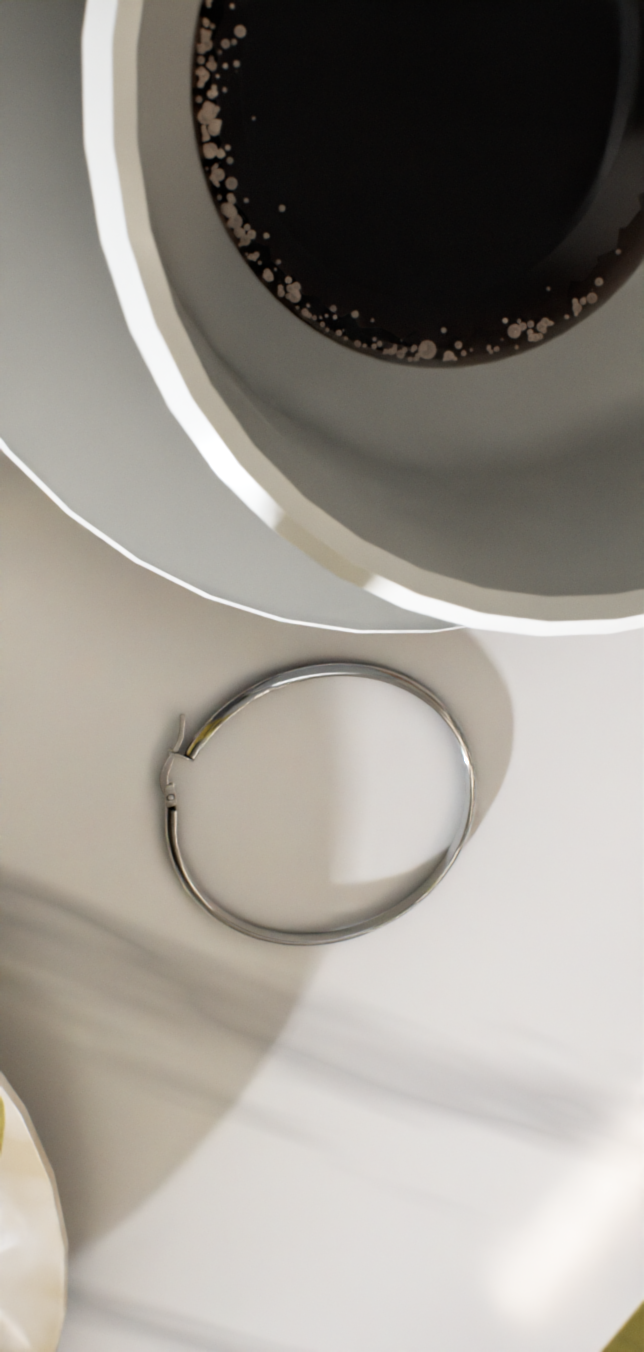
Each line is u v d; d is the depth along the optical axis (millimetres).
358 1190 254
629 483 155
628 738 227
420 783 222
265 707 210
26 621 196
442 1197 260
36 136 161
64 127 162
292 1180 250
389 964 235
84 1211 242
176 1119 238
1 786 206
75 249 167
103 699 204
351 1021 238
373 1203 256
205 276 156
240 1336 263
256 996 231
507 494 157
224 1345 263
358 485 145
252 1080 238
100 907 218
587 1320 283
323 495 130
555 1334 282
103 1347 256
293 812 219
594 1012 249
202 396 116
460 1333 276
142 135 146
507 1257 270
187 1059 234
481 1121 254
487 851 230
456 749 221
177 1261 251
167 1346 259
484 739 221
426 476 159
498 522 149
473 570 134
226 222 161
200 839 217
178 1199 246
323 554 124
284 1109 243
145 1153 240
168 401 116
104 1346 256
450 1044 245
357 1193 254
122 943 221
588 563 140
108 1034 228
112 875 216
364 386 168
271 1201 251
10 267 163
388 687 213
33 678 200
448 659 214
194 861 218
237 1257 254
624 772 230
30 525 191
